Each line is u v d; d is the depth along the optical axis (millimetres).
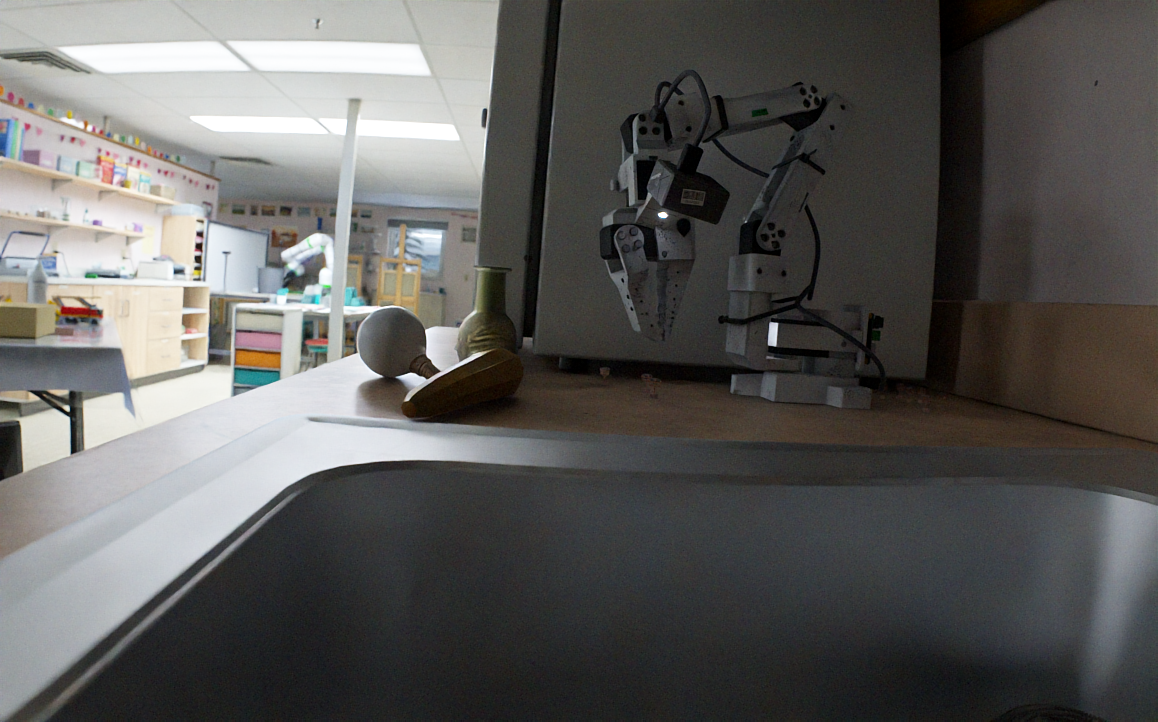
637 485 255
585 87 585
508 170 584
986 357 596
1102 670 242
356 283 9009
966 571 269
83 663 89
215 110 4904
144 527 147
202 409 303
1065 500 268
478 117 5021
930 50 611
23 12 2716
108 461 201
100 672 91
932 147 617
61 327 2219
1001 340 575
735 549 259
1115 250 456
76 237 4696
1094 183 479
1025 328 541
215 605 137
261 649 161
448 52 3594
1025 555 271
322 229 10983
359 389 414
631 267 482
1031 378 529
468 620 249
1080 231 497
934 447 331
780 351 516
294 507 196
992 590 270
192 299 6113
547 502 252
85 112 4819
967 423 451
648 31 586
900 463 296
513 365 417
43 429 3323
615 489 255
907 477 269
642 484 256
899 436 384
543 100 592
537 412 388
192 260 6134
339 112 4986
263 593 166
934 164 618
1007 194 598
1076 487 266
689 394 519
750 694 259
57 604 103
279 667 172
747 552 259
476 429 306
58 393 3817
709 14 590
